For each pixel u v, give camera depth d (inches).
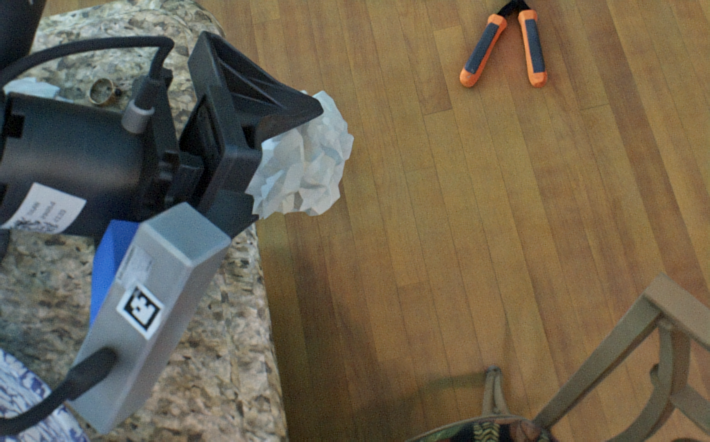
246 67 15.99
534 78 57.07
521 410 50.43
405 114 57.98
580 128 56.79
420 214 55.29
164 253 10.56
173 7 22.11
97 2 62.90
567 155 56.15
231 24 61.47
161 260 10.60
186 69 21.11
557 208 54.86
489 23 58.89
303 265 54.54
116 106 20.85
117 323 11.09
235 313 19.02
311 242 55.07
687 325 16.68
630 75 57.98
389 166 56.66
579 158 56.02
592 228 54.22
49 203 12.49
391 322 52.84
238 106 14.89
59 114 12.87
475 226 54.76
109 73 21.21
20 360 18.69
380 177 56.41
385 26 60.60
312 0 61.78
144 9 22.04
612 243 53.79
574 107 57.38
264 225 55.69
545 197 55.18
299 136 16.49
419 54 59.60
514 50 59.25
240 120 13.64
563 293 52.82
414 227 55.00
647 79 57.79
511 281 53.30
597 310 52.31
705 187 54.75
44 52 11.18
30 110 12.60
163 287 10.66
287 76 59.63
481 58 57.81
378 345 52.37
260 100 15.52
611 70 58.21
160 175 12.38
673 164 55.45
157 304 10.74
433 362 51.78
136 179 13.13
